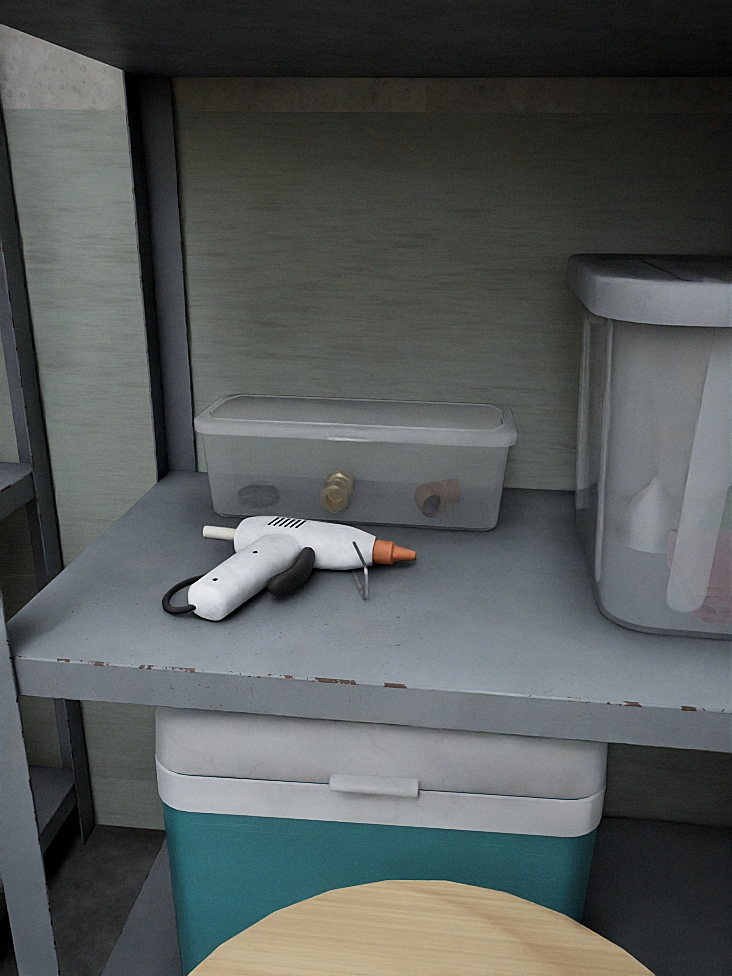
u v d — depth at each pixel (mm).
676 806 999
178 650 549
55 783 1044
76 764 1038
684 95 733
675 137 745
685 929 851
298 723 624
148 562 679
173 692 534
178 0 462
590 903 879
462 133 764
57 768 1071
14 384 894
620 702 501
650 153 752
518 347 827
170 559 685
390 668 532
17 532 967
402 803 630
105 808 1102
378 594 630
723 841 967
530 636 573
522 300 810
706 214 765
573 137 754
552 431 853
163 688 534
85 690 542
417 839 643
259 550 631
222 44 594
